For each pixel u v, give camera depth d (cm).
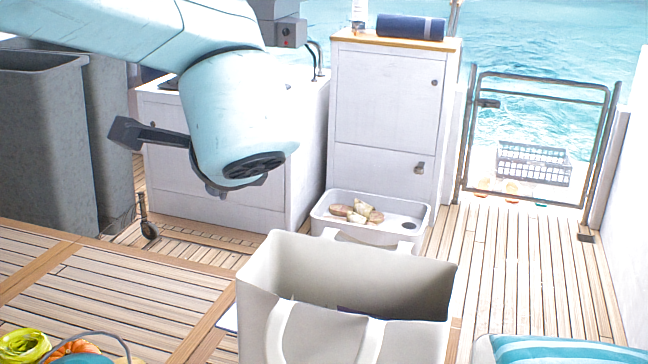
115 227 227.5
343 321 91.7
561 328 203.0
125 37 34.8
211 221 264.2
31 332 76.1
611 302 218.3
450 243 256.4
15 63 197.0
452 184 285.6
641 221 204.9
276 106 39.7
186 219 267.5
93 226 210.3
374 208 265.9
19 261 151.9
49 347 75.4
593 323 206.0
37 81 170.6
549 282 230.0
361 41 242.7
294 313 95.0
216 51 40.1
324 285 110.4
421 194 264.9
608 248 247.9
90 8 30.7
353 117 259.6
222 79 38.8
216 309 137.1
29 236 164.1
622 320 207.5
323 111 271.7
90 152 212.1
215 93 38.7
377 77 248.5
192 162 48.0
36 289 140.8
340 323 92.6
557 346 110.1
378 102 253.0
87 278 146.3
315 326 95.4
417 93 246.0
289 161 238.5
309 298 113.2
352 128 261.9
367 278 107.0
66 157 187.9
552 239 262.7
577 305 216.0
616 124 249.8
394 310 107.9
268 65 40.7
